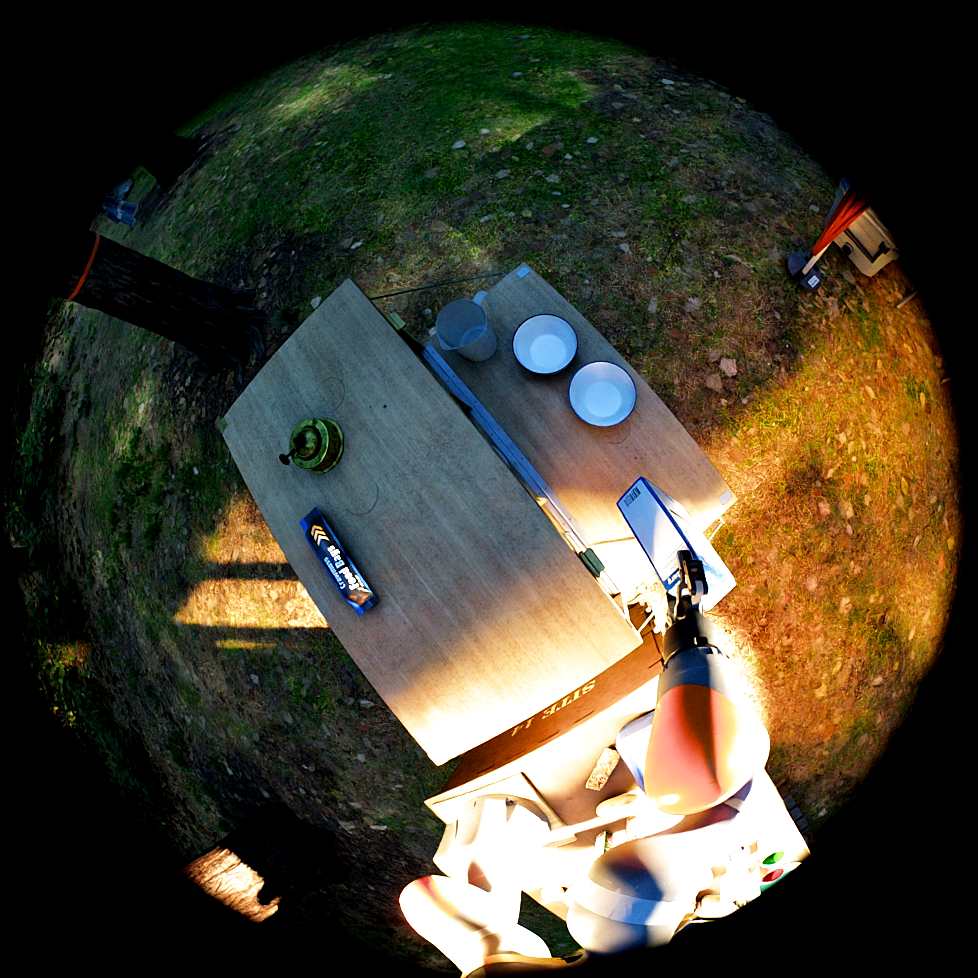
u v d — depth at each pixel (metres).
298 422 0.757
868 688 1.290
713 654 0.439
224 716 2.232
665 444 0.967
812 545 1.442
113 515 2.577
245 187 2.351
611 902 0.263
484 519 0.663
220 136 2.621
